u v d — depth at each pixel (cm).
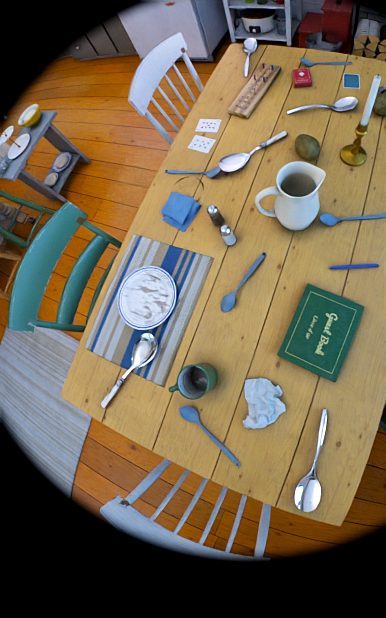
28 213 196.1
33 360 158.1
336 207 76.3
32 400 150.4
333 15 157.2
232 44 105.4
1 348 164.7
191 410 65.6
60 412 145.7
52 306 167.7
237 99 91.5
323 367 62.8
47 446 140.4
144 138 197.4
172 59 95.4
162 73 94.2
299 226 69.5
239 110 89.8
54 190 180.7
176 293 75.8
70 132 216.2
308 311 67.0
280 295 71.4
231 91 96.0
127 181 187.2
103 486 130.4
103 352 73.9
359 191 76.7
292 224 68.6
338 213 75.7
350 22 179.8
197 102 96.8
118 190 186.1
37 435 143.2
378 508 109.6
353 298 68.4
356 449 58.2
